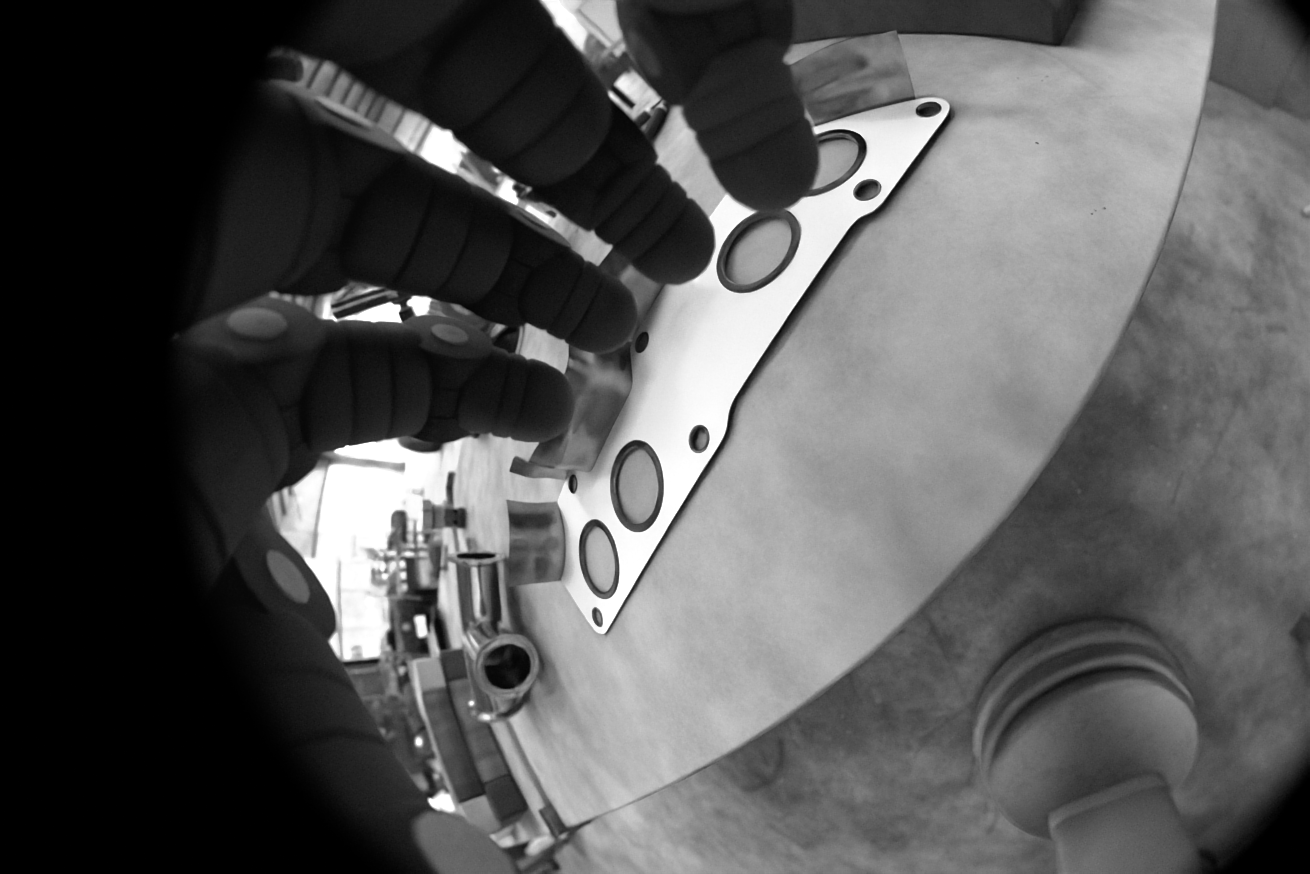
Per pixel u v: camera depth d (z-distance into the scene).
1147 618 0.553
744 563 0.109
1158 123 0.064
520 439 0.062
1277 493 0.406
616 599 0.135
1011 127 0.092
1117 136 0.072
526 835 0.182
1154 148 0.065
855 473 0.098
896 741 0.778
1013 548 0.790
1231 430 0.524
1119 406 0.717
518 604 0.194
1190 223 0.631
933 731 0.741
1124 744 0.333
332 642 3.669
